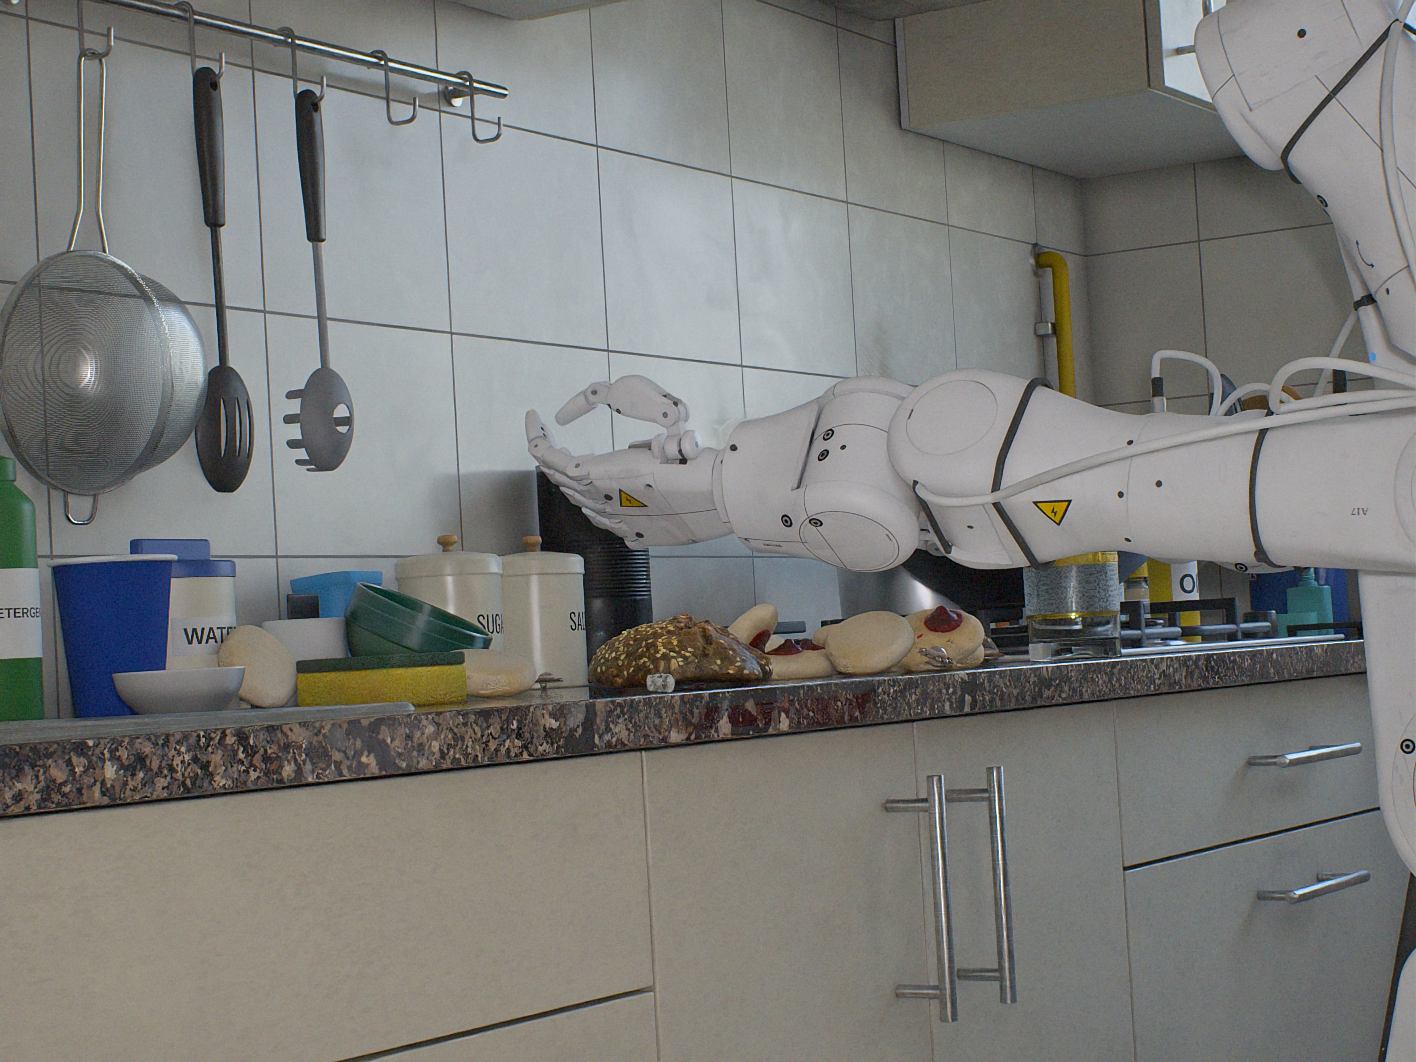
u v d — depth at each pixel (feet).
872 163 10.393
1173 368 11.795
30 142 6.696
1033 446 5.027
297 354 7.487
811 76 10.038
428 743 4.654
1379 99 4.719
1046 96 10.266
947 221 10.896
